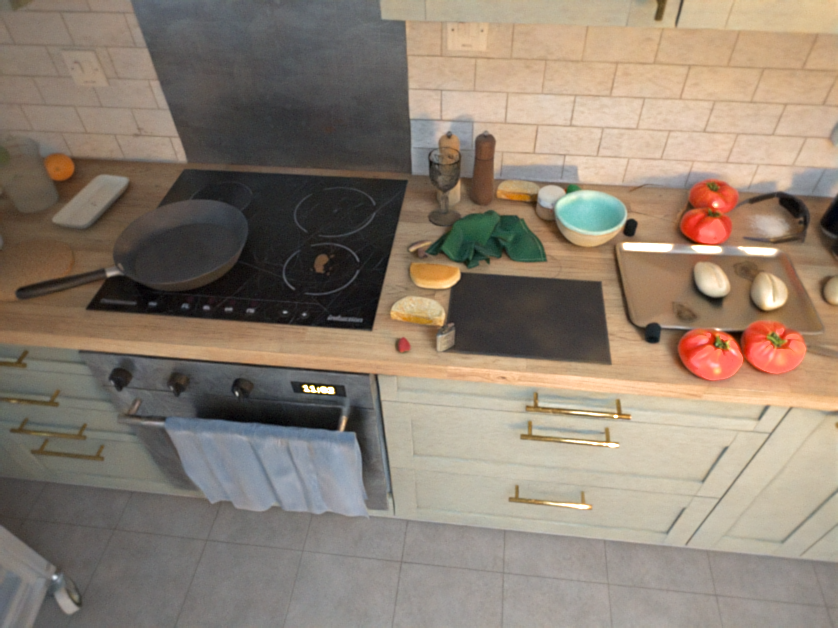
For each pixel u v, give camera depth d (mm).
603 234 1219
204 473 1364
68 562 1743
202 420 1219
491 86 1307
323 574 1709
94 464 1659
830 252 1267
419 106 1361
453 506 1594
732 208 1338
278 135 1459
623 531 1573
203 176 1495
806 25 855
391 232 1329
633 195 1419
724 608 1628
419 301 1149
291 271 1245
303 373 1134
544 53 1241
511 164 1445
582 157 1409
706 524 1491
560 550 1746
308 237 1321
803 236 1257
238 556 1749
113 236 1343
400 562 1730
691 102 1282
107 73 1387
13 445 1611
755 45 1181
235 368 1148
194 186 1466
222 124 1454
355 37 1261
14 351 1283
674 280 1213
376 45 1269
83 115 1479
